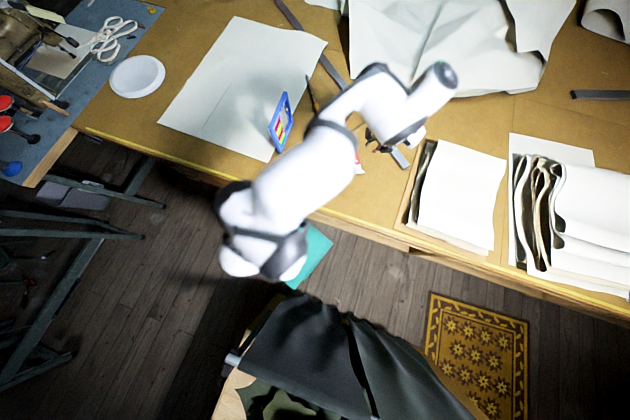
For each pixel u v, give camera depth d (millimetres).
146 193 1686
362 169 847
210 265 1519
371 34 919
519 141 878
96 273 1507
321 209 798
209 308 1436
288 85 974
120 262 1529
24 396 1296
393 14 1010
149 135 900
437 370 1015
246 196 285
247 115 926
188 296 1459
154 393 1296
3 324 1388
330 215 792
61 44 1060
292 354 596
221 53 1035
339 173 251
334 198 811
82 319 1420
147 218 1625
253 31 1079
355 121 915
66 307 1442
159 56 1033
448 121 912
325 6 1130
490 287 1465
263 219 261
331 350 686
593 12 1103
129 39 1069
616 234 617
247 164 856
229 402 705
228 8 1133
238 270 326
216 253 1544
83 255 1210
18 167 849
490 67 870
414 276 1489
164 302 1448
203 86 974
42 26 855
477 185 763
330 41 1057
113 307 1441
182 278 1494
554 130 896
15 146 887
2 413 1271
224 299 1452
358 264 1515
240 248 279
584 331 1382
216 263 1523
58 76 998
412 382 690
